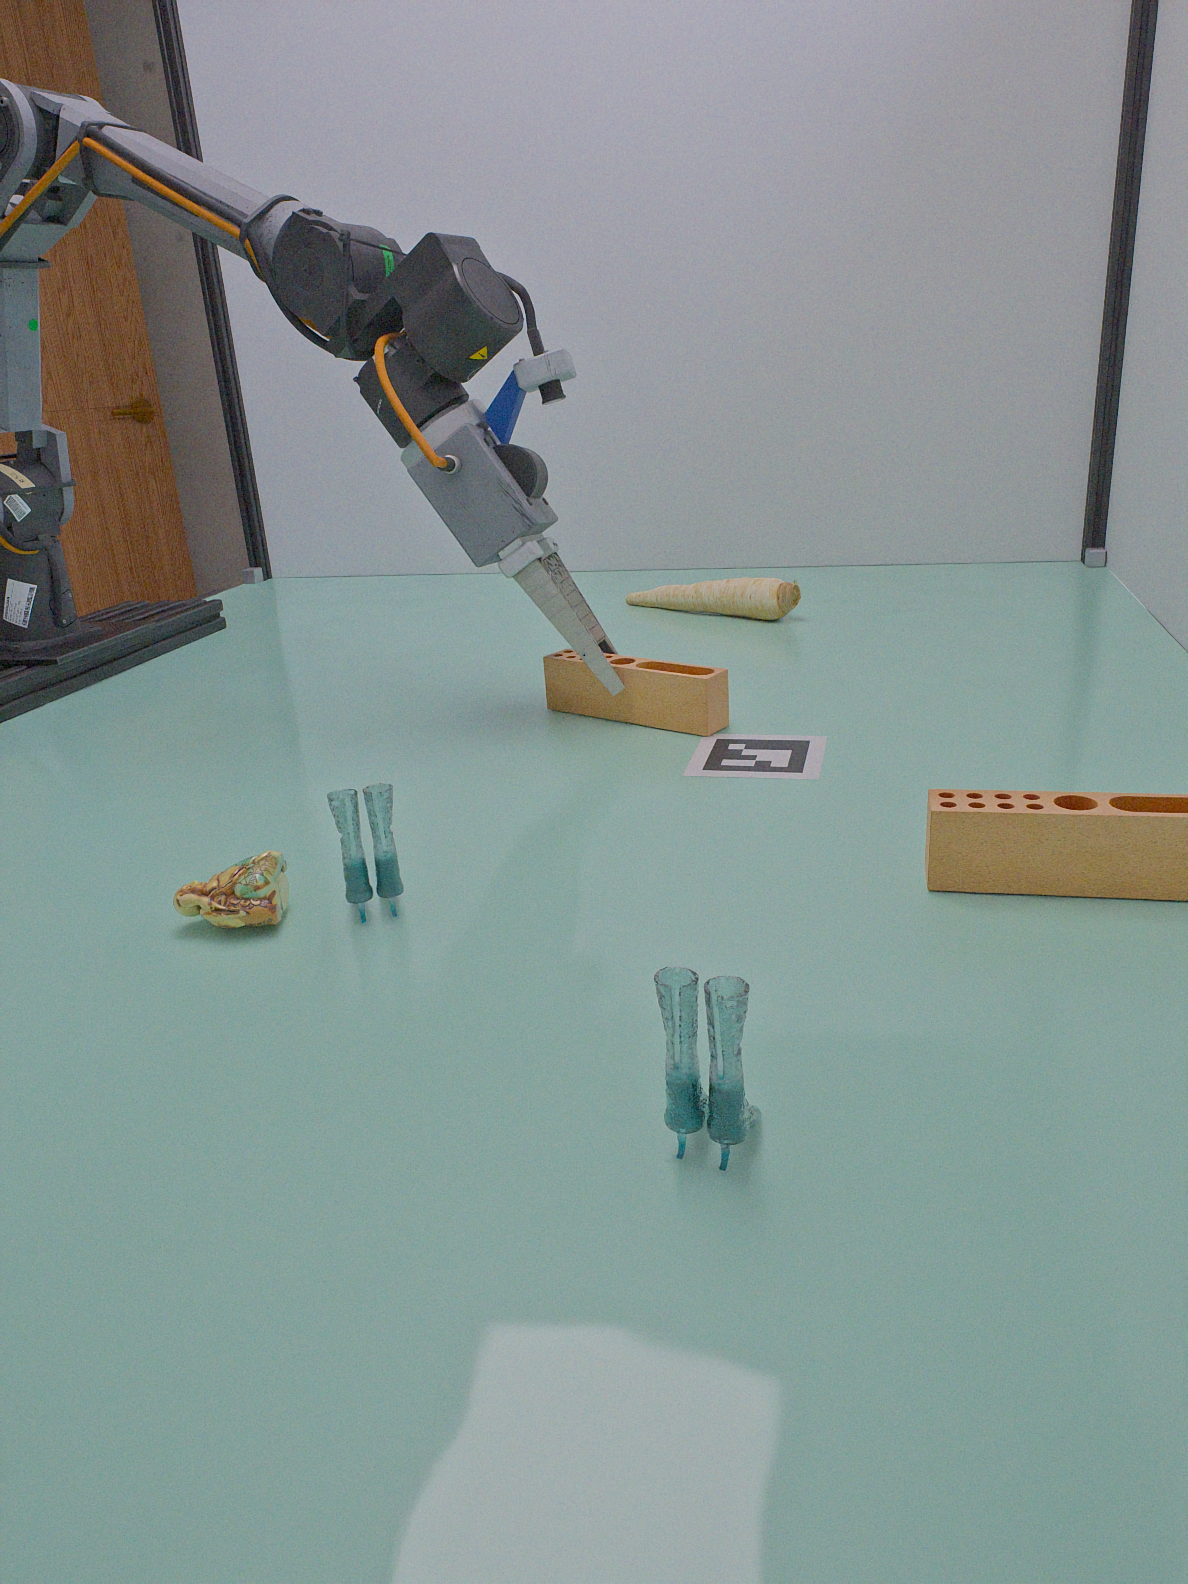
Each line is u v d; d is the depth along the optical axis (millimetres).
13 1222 341
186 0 1232
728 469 1272
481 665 954
